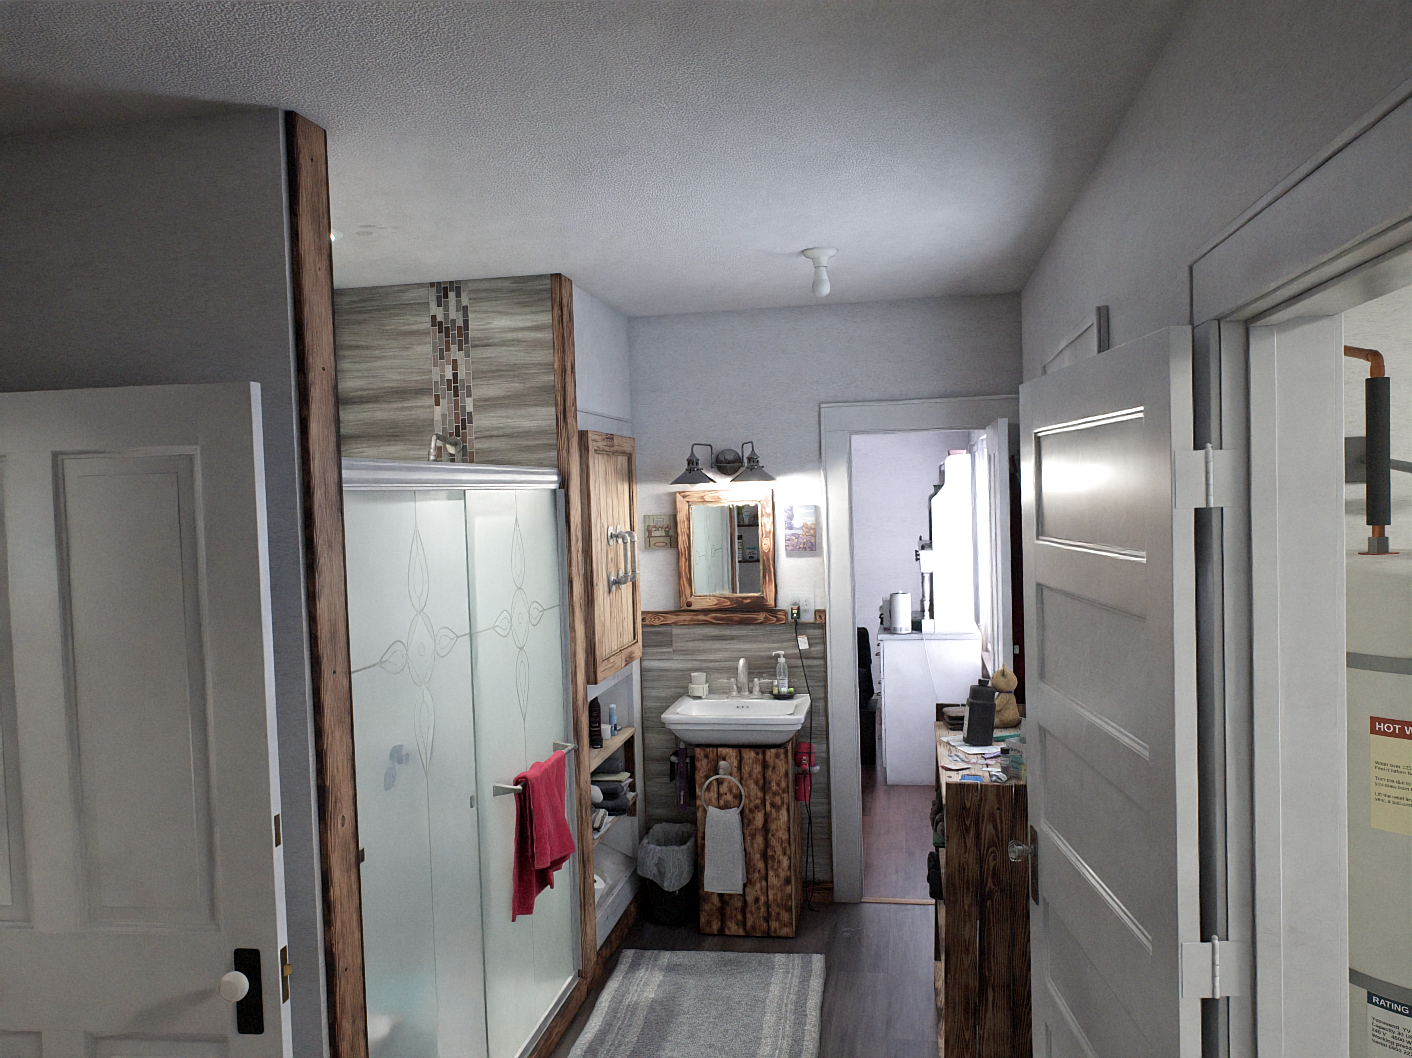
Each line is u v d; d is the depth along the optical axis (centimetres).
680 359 459.7
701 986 380.5
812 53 188.1
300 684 210.3
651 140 231.8
